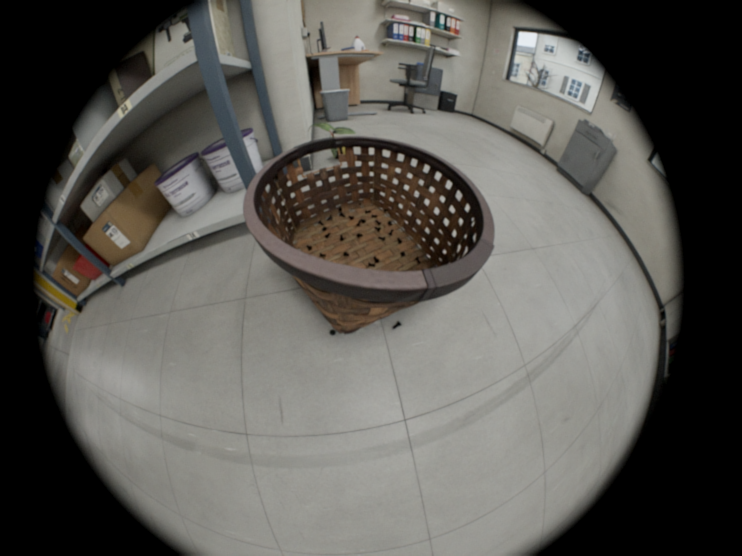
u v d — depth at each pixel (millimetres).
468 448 209
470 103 2201
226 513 114
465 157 828
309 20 809
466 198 251
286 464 207
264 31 166
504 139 1477
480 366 290
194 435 207
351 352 321
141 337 309
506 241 462
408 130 1095
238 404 261
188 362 293
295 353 320
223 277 415
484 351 305
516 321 330
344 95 1092
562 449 139
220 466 181
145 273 445
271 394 277
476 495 147
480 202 211
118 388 201
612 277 373
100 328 294
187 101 264
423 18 778
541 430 188
